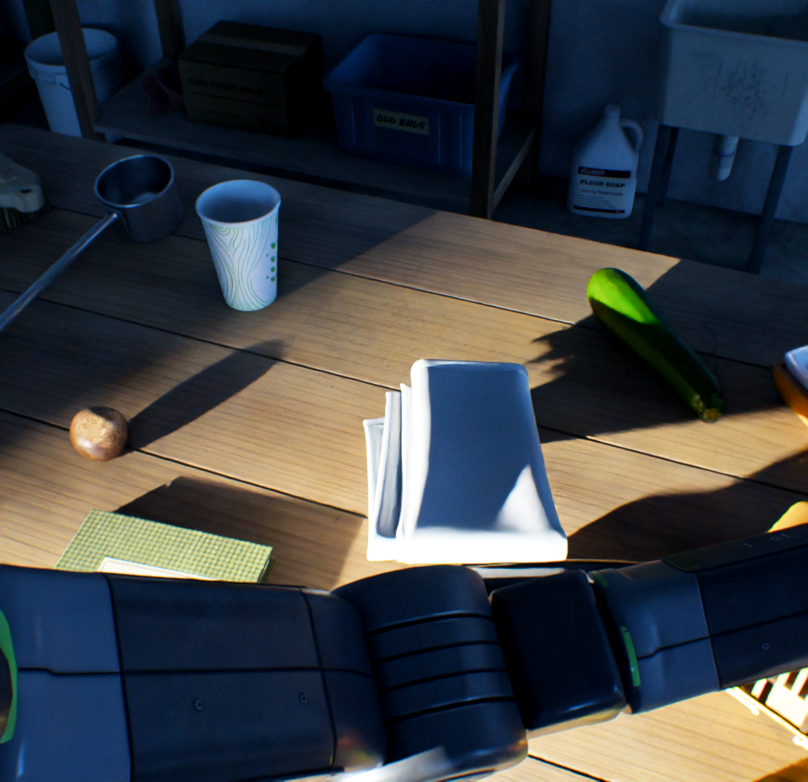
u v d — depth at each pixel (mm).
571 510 825
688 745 674
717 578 482
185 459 869
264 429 896
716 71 2202
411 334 992
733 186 2698
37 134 1291
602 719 481
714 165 2478
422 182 2470
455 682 435
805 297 1033
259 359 966
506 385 835
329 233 1123
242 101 2606
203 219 948
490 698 443
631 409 912
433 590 451
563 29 2597
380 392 931
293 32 2686
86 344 983
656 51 2546
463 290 1044
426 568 457
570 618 473
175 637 338
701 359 963
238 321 1008
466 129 2387
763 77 2174
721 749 672
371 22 2778
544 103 2744
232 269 981
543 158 2850
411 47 2618
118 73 2952
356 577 777
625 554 792
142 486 847
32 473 858
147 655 326
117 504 832
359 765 394
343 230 1127
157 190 1149
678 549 795
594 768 662
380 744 410
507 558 679
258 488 844
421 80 2660
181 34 3026
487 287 1048
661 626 476
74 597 315
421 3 2691
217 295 1040
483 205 2408
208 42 2641
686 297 1034
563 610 475
